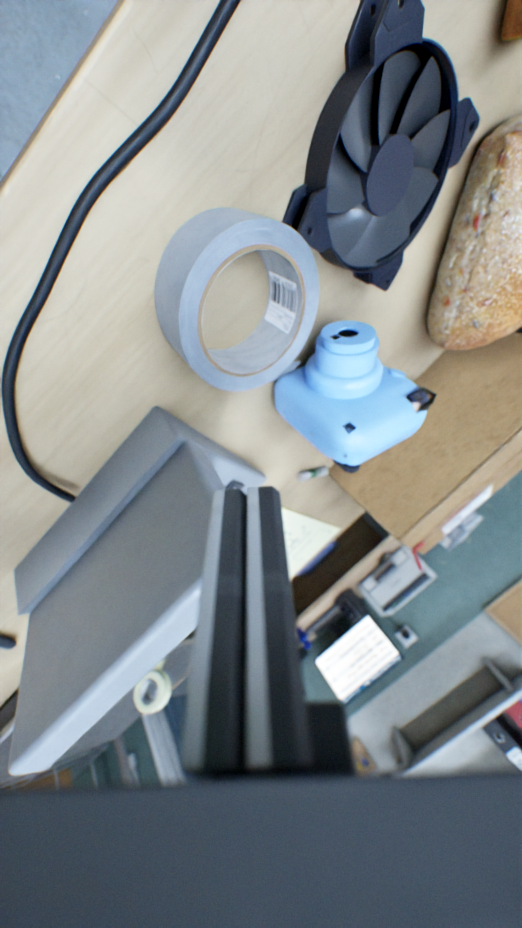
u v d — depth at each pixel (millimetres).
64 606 254
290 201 225
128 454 272
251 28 165
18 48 614
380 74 206
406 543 449
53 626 250
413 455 443
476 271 300
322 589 2206
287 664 53
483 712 1589
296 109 196
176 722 2856
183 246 192
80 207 170
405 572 1720
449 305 336
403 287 339
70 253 184
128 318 221
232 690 51
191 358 215
